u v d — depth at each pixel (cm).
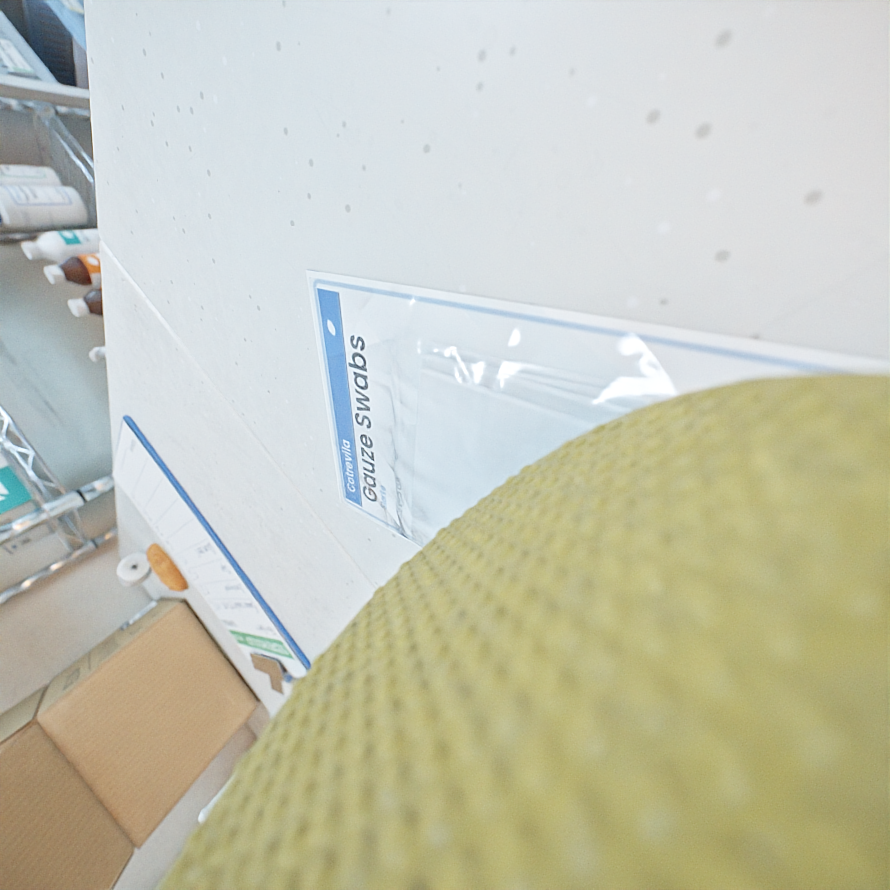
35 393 97.0
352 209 10.2
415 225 9.3
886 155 5.0
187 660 55.4
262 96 10.3
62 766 44.3
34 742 43.5
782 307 6.2
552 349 8.7
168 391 24.1
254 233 12.9
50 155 104.0
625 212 6.9
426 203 8.9
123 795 46.6
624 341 7.7
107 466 98.1
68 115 95.1
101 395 105.3
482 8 6.8
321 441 16.2
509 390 8.9
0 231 111.1
